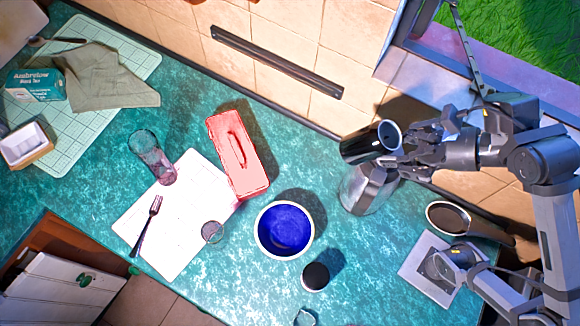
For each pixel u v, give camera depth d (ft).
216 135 3.474
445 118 1.981
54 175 3.521
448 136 2.086
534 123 1.879
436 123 2.350
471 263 2.807
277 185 3.548
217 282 3.211
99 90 3.860
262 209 3.459
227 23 3.119
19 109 3.772
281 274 3.248
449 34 2.935
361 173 2.834
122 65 3.957
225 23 3.134
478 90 2.699
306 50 2.887
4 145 3.484
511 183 2.945
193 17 3.304
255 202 3.482
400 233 3.406
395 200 3.521
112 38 4.124
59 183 3.504
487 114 1.976
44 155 3.593
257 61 3.362
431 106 2.687
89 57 4.006
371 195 2.638
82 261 4.654
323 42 2.713
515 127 1.861
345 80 2.946
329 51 2.761
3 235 3.312
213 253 3.301
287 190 3.532
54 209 3.411
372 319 3.130
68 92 3.794
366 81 2.827
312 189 3.542
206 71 3.957
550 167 1.706
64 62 3.982
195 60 3.950
